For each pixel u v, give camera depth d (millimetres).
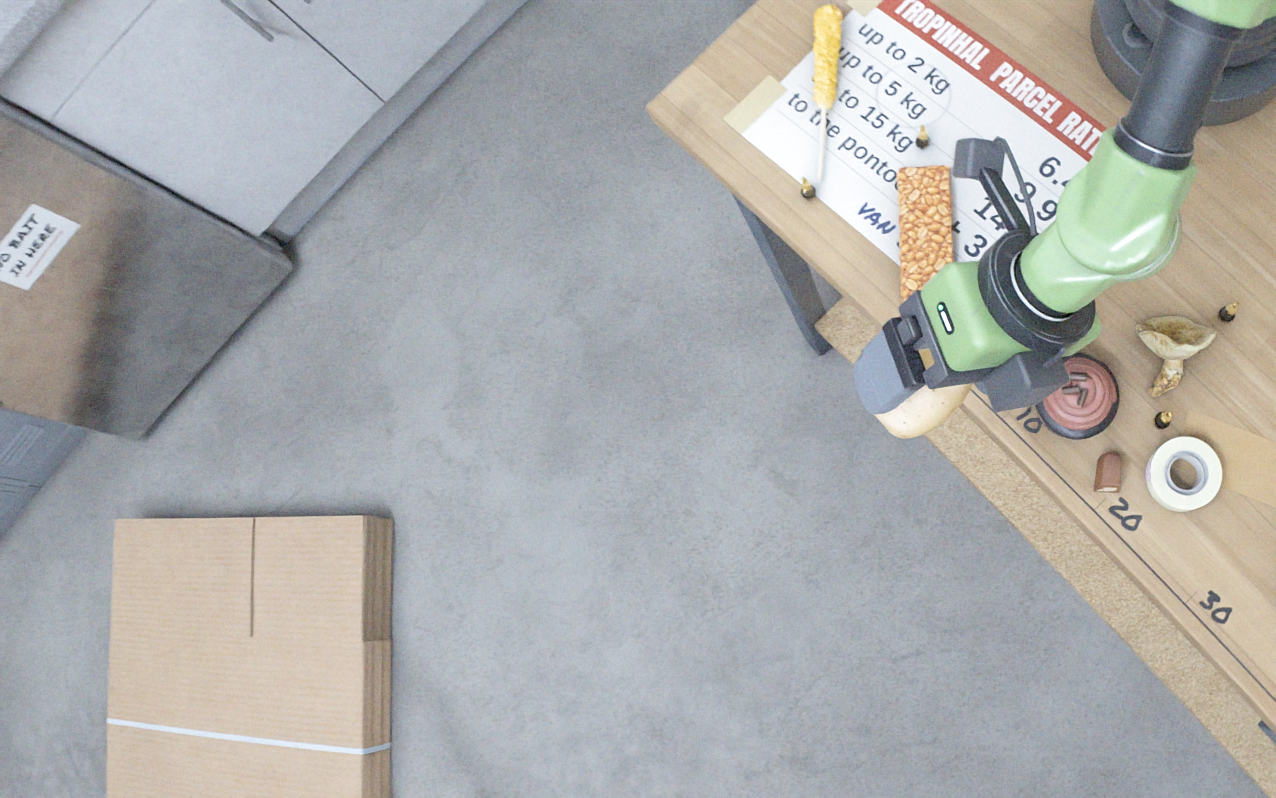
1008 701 1498
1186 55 364
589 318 1862
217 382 2113
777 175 840
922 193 782
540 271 1914
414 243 2020
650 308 1827
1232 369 692
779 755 1593
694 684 1662
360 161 2099
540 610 1774
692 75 885
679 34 1929
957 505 1588
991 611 1536
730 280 1790
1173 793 1386
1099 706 1452
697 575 1699
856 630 1597
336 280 2064
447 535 1862
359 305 2032
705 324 1788
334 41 1725
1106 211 418
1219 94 689
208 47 1547
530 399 1865
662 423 1775
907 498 1616
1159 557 684
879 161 814
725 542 1696
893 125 816
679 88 887
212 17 1508
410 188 2053
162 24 1452
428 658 1823
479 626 1805
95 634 2092
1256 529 665
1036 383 493
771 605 1650
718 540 1701
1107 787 1421
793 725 1597
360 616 1766
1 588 2219
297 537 1838
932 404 579
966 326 488
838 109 834
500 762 1738
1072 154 763
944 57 814
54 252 1577
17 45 1261
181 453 2107
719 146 862
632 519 1756
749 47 874
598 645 1728
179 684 1866
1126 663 1452
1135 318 724
